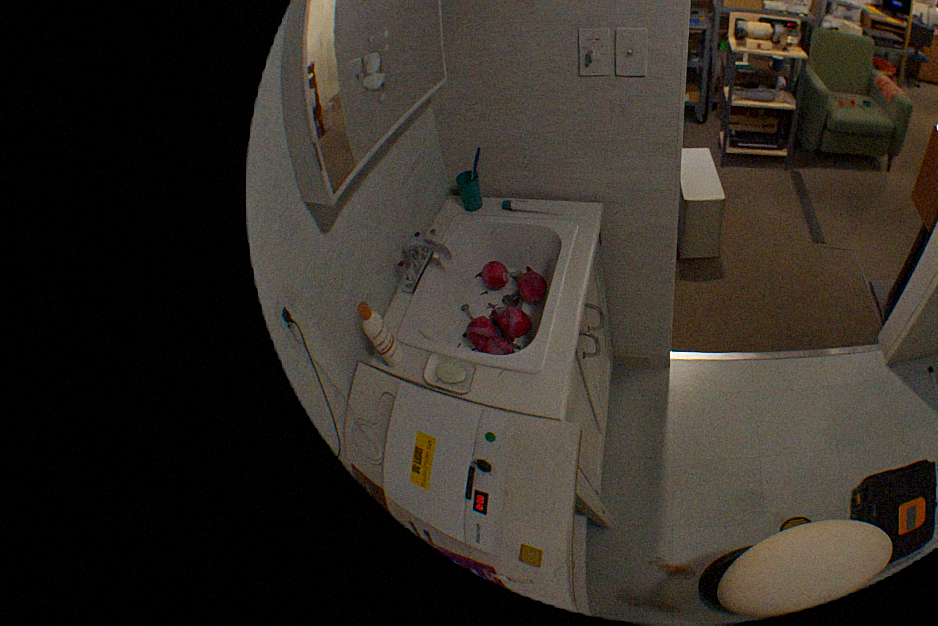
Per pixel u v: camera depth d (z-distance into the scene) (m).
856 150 2.829
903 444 1.275
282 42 0.278
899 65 5.365
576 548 0.732
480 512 0.380
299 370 0.326
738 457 1.308
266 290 0.276
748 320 1.859
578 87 0.978
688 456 1.310
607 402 1.360
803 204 2.568
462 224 1.019
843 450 1.301
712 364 1.662
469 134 1.042
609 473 1.225
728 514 1.099
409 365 0.660
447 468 0.422
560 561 0.361
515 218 1.055
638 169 1.109
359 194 0.677
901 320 1.566
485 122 1.023
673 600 0.710
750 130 3.096
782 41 2.619
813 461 1.274
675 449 1.333
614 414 1.441
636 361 1.602
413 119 0.896
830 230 2.390
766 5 3.200
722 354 1.700
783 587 0.423
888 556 0.440
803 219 2.462
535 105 1.002
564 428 0.588
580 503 0.715
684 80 0.971
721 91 3.313
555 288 0.879
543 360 0.729
